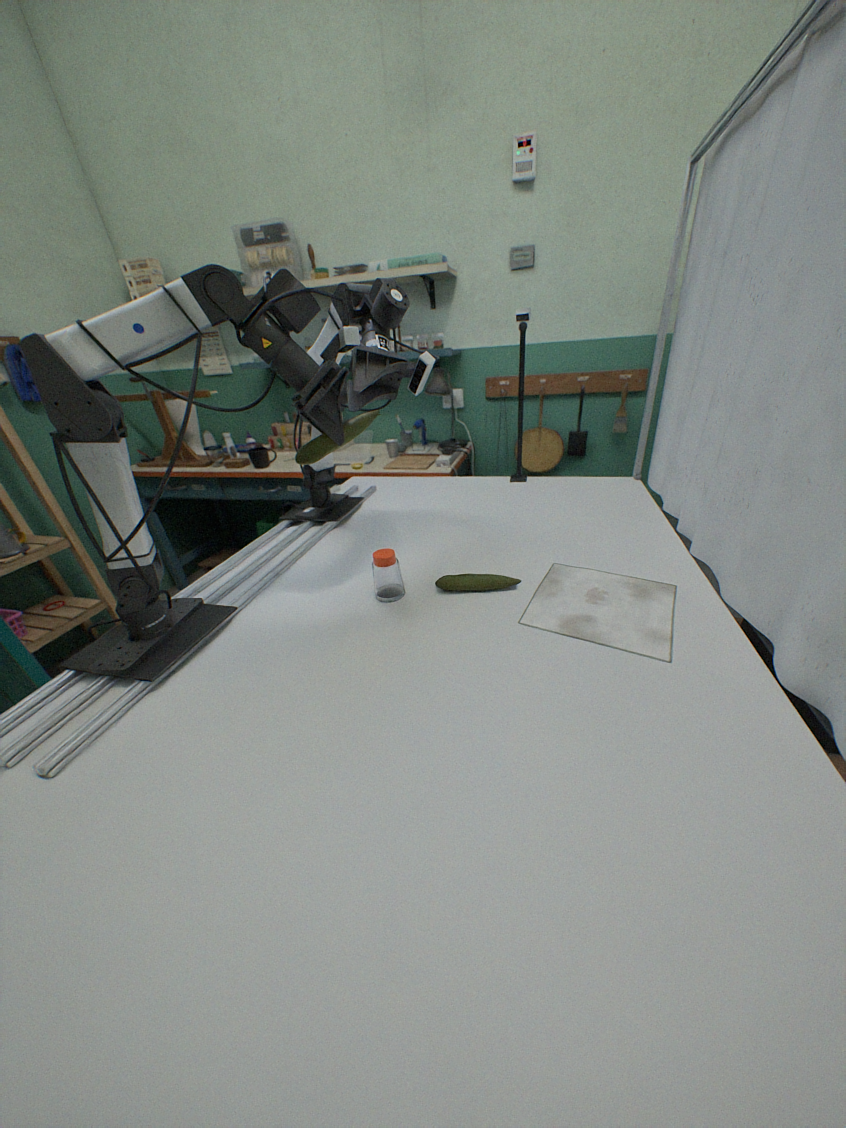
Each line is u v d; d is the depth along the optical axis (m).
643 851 0.381
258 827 0.424
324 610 0.778
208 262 1.915
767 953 0.313
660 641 0.635
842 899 0.339
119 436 0.581
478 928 0.338
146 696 0.604
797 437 0.551
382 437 2.150
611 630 0.666
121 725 0.558
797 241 0.574
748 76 1.256
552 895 0.355
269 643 0.698
